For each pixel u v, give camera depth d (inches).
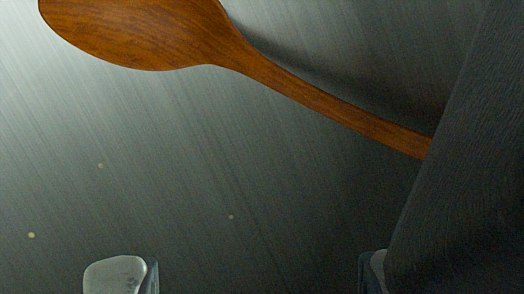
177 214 15.30
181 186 15.00
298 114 14.06
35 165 15.14
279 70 13.02
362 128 13.10
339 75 13.63
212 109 14.20
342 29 13.25
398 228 2.06
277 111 14.08
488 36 2.04
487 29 2.08
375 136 13.12
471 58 2.12
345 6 13.06
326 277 15.61
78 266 16.13
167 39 13.51
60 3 13.01
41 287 16.48
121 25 13.42
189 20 13.36
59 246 15.95
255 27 13.42
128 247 15.78
